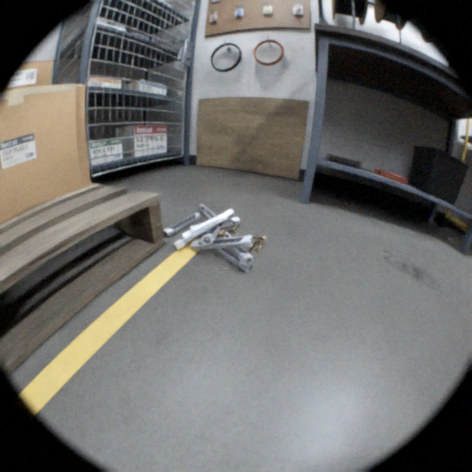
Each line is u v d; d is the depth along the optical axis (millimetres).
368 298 338
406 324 259
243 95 1222
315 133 711
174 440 119
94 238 470
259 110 1224
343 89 928
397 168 994
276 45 935
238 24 902
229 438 130
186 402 168
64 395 118
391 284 375
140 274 369
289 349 248
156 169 1450
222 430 139
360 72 717
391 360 200
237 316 303
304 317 304
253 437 132
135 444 102
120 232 515
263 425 146
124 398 152
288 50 927
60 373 143
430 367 157
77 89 319
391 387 158
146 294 322
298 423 145
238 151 1435
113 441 95
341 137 1095
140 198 386
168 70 1305
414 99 673
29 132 242
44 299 228
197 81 1282
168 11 739
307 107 1085
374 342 240
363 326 275
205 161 1585
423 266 442
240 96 1234
